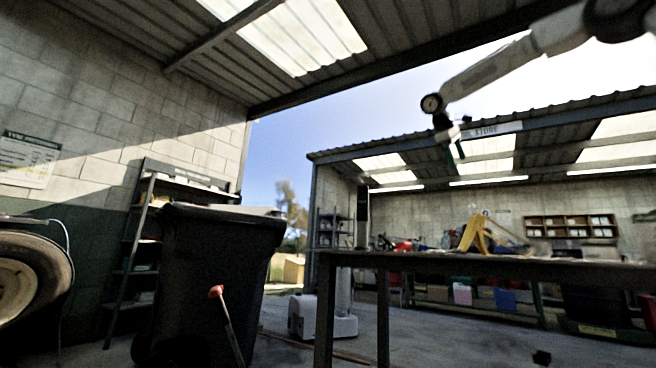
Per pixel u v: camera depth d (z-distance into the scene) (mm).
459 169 5735
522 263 676
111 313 2301
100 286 2259
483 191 6579
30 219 1808
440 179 6218
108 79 2471
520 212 6058
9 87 1955
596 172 5319
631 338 2865
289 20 2340
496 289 3621
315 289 5183
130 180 2524
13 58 1987
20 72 2010
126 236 2420
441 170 5871
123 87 2565
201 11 2257
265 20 2342
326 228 5464
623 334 2901
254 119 3930
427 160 5442
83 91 2308
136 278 2479
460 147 930
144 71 2744
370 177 6705
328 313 922
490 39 2315
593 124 3883
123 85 2567
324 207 5802
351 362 1966
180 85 3059
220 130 3465
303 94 3370
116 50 2555
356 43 2615
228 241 1710
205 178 3184
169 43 2636
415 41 2623
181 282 1530
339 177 6548
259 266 1829
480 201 6552
